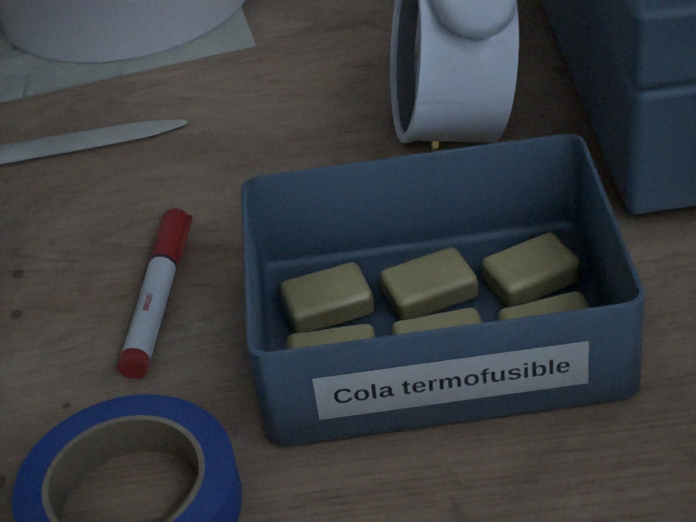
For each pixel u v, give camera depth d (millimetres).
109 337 765
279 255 789
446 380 659
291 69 971
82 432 674
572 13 860
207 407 713
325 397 660
